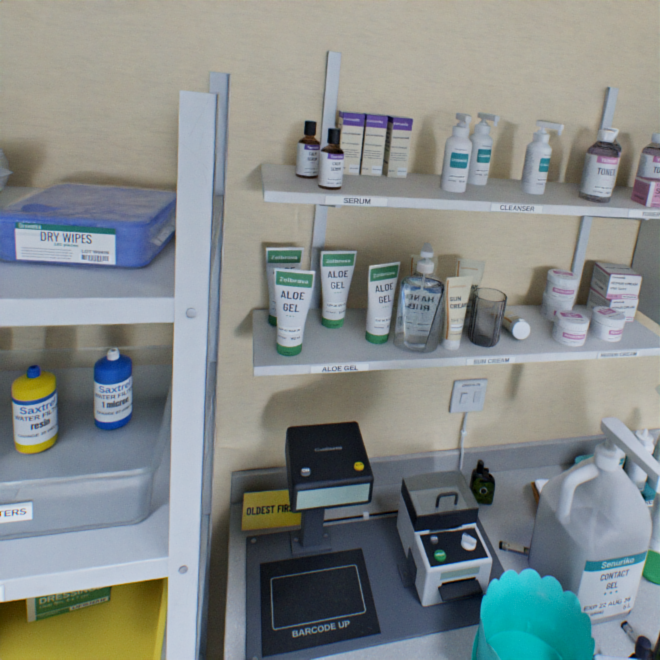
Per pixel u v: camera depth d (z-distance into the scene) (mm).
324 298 1049
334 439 992
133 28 926
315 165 948
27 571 621
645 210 1045
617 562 985
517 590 980
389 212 1144
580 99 1206
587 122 1226
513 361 1045
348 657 913
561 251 1294
